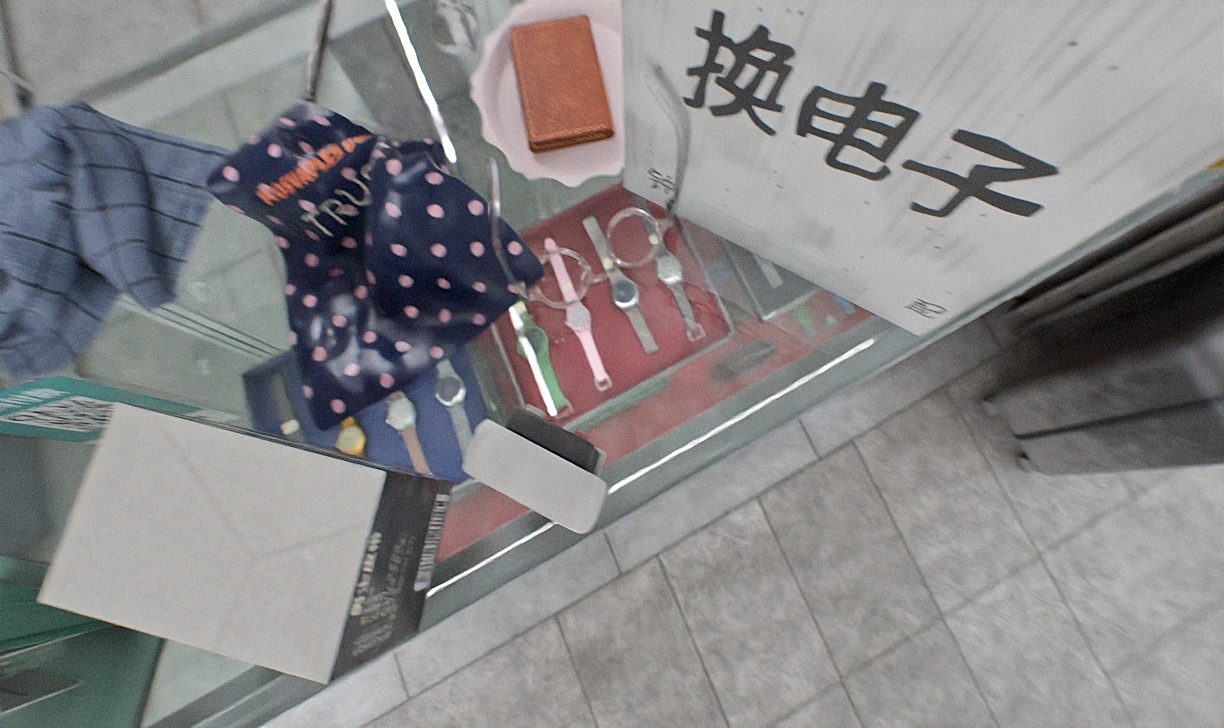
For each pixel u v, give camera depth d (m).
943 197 0.279
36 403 0.296
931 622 1.273
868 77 0.241
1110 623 1.265
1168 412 0.910
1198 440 0.888
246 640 0.267
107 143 0.419
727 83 0.286
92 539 0.279
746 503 1.335
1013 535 1.308
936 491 1.333
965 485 1.334
